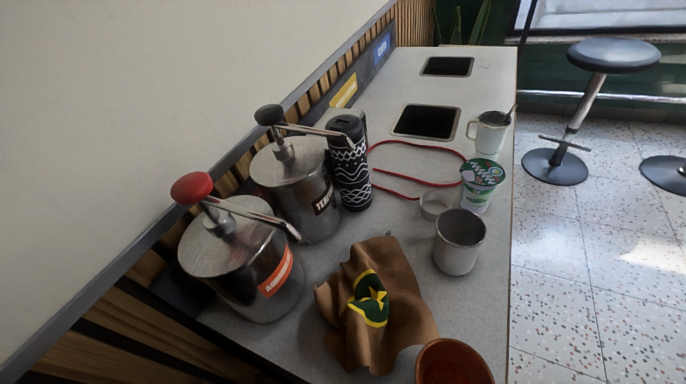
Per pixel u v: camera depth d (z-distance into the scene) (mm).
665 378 1017
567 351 1117
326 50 762
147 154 383
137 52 350
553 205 1613
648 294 1217
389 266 492
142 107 367
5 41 252
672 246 1347
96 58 314
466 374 348
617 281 1273
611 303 1214
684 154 1733
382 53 1102
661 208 1497
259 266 363
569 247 1421
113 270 366
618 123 2024
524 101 2236
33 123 278
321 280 499
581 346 1122
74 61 297
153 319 431
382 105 904
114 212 359
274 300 421
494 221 532
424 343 359
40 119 282
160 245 431
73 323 336
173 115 407
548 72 2022
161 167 405
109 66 326
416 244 522
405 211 581
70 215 319
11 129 266
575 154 1871
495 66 977
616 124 2019
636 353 1080
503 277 454
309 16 663
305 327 445
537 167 1814
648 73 1803
